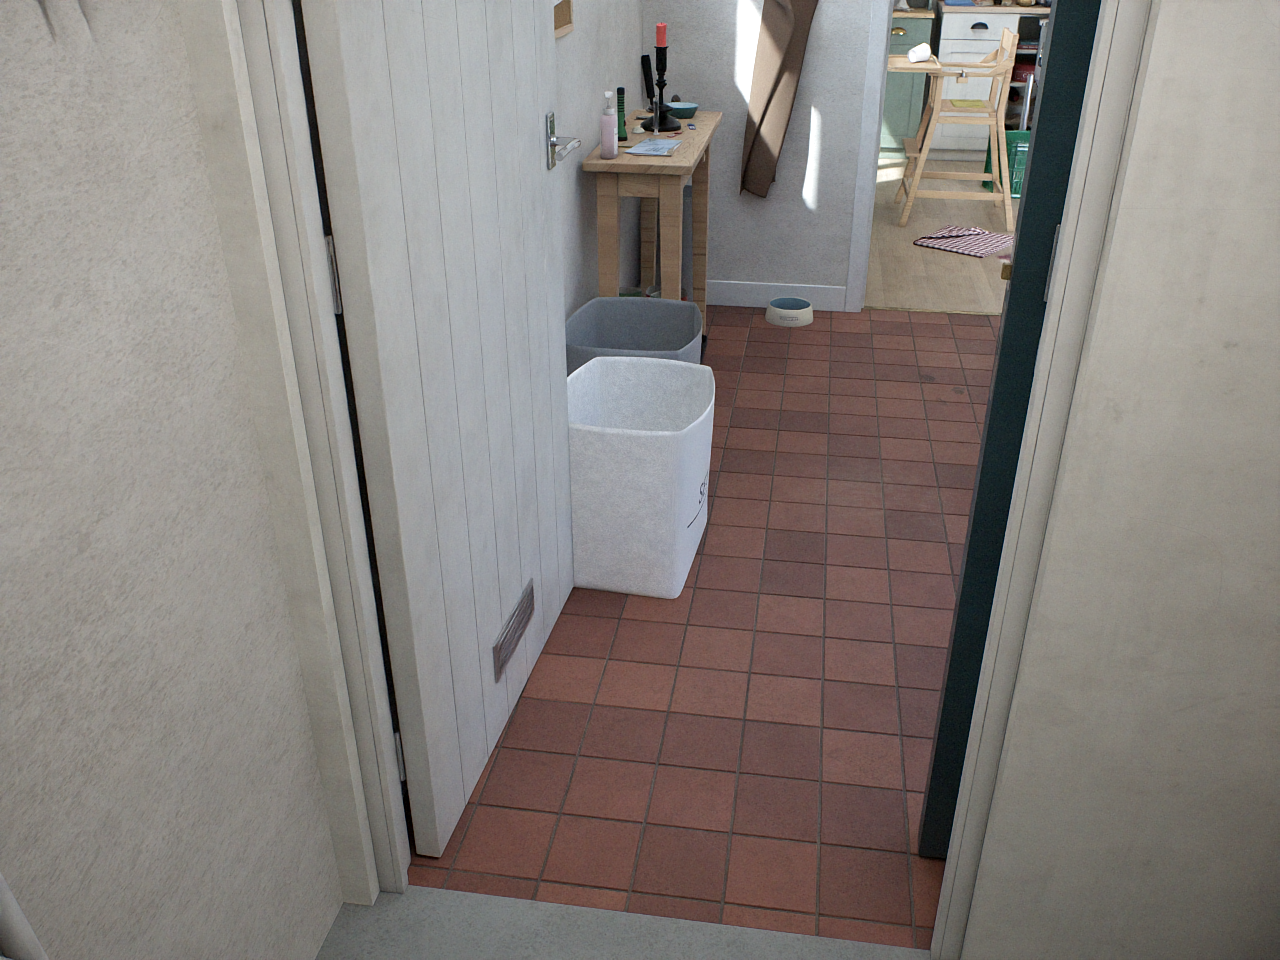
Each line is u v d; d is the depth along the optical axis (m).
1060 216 1.340
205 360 1.252
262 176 1.250
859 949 1.703
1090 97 1.087
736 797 1.993
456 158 1.616
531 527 2.192
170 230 1.165
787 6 3.786
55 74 0.974
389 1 1.353
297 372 1.367
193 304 1.219
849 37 3.907
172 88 1.150
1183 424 1.197
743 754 2.092
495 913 1.761
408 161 1.453
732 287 4.386
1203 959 1.558
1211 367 1.163
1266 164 1.063
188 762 1.280
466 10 1.597
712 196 4.243
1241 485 1.220
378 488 1.522
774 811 1.961
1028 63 6.726
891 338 4.099
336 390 1.391
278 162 1.244
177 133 1.165
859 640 2.421
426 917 1.754
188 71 1.177
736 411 3.506
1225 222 1.094
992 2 6.540
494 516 1.956
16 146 0.934
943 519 2.900
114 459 1.099
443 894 1.795
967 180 6.451
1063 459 1.256
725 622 2.476
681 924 1.743
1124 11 1.047
